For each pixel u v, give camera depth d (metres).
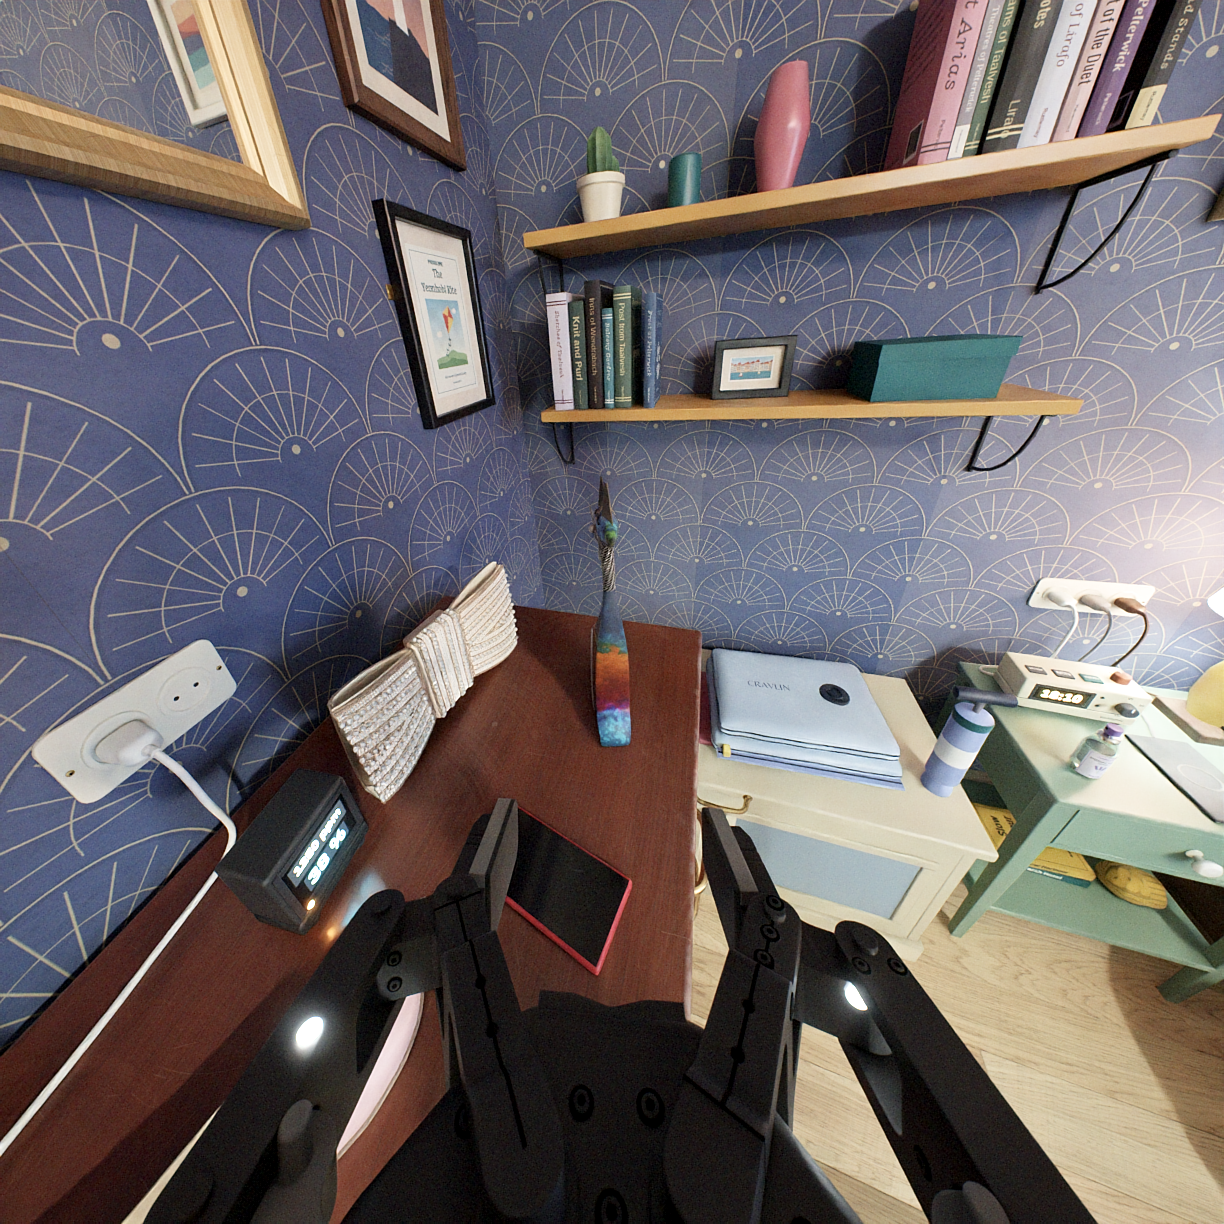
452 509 0.878
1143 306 0.724
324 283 0.550
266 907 0.342
